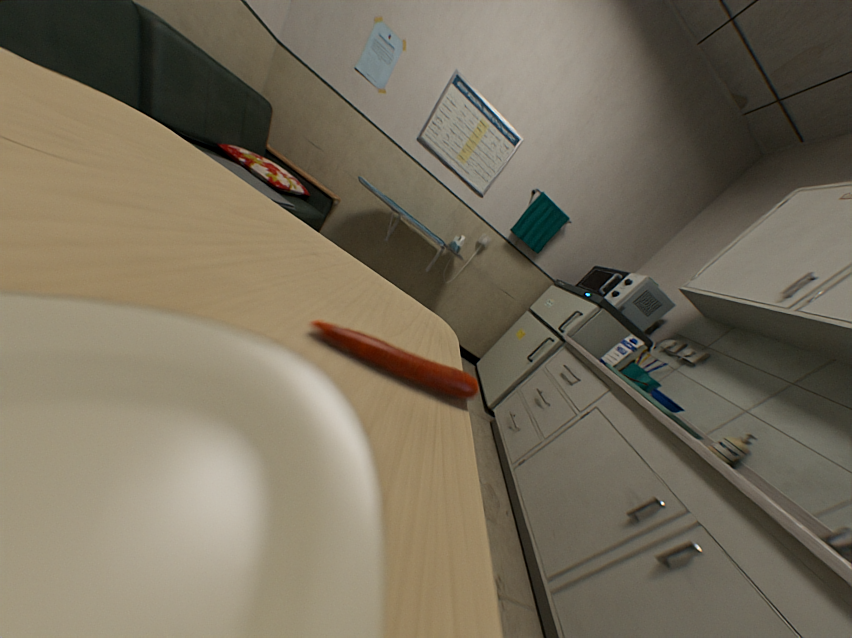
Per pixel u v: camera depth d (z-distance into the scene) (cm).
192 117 97.1
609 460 79.3
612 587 61.9
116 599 5.0
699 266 141.5
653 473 68.1
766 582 45.5
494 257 175.9
